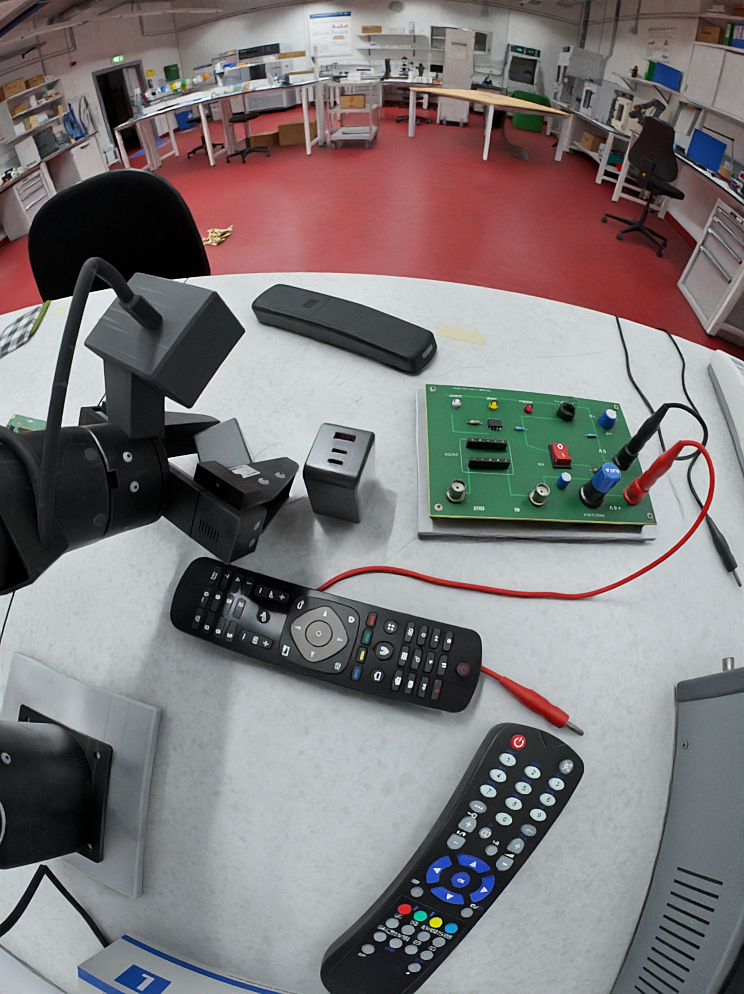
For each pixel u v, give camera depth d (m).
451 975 0.138
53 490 0.118
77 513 0.140
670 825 0.165
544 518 0.255
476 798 0.180
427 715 0.222
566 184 2.982
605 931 0.142
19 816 0.115
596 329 0.381
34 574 0.112
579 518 0.254
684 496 0.287
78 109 2.970
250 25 3.638
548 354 0.357
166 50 3.638
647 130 1.503
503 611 0.249
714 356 0.341
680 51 1.249
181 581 0.235
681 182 2.387
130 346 0.145
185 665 0.233
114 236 0.538
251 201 2.538
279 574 0.261
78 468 0.139
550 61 3.923
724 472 0.299
